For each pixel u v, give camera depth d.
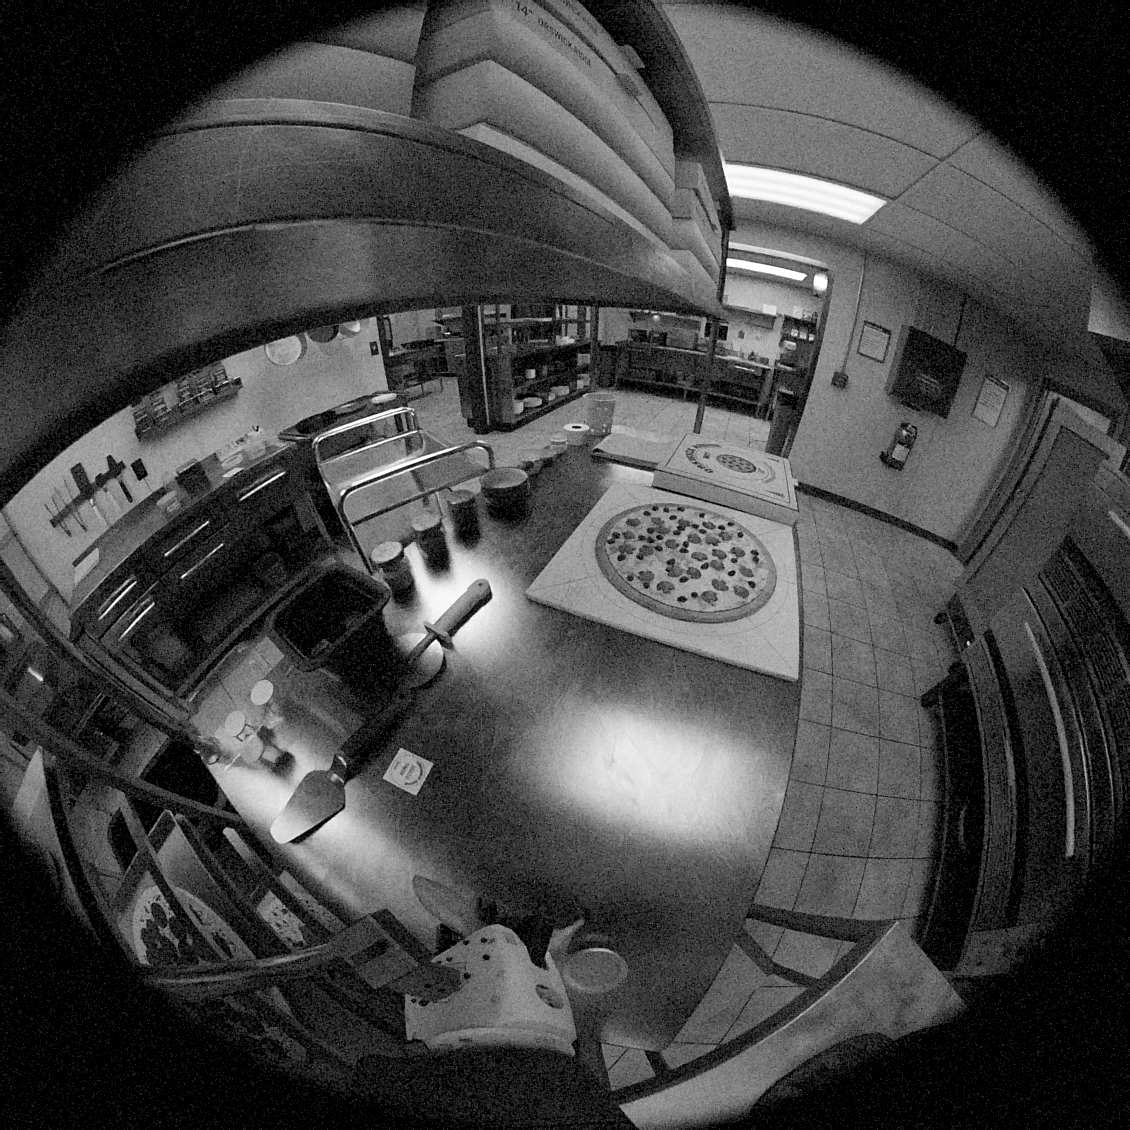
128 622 0.655
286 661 0.440
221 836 0.297
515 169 0.051
